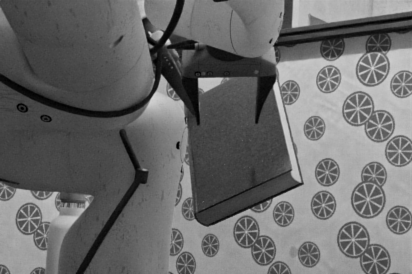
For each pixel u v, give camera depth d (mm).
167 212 601
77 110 497
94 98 491
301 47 1569
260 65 882
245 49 703
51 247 1172
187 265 1695
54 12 416
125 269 571
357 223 1433
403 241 1368
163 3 714
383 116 1426
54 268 1162
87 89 482
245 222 1605
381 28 1421
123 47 468
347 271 1434
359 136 1454
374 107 1441
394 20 1412
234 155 1039
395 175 1395
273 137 1019
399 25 1397
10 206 1581
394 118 1411
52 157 589
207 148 1079
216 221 1032
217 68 883
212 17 699
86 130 528
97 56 456
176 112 606
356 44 1485
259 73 893
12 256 1582
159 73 538
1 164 588
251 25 654
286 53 1592
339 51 1508
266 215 1572
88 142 582
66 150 586
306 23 1755
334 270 1452
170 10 713
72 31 429
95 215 576
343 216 1454
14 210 1589
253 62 877
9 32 497
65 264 585
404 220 1372
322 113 1515
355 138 1459
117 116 512
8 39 495
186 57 892
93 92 485
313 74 1541
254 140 1036
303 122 1542
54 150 587
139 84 511
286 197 1546
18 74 492
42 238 1647
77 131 533
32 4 411
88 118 509
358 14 1966
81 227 581
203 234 1676
